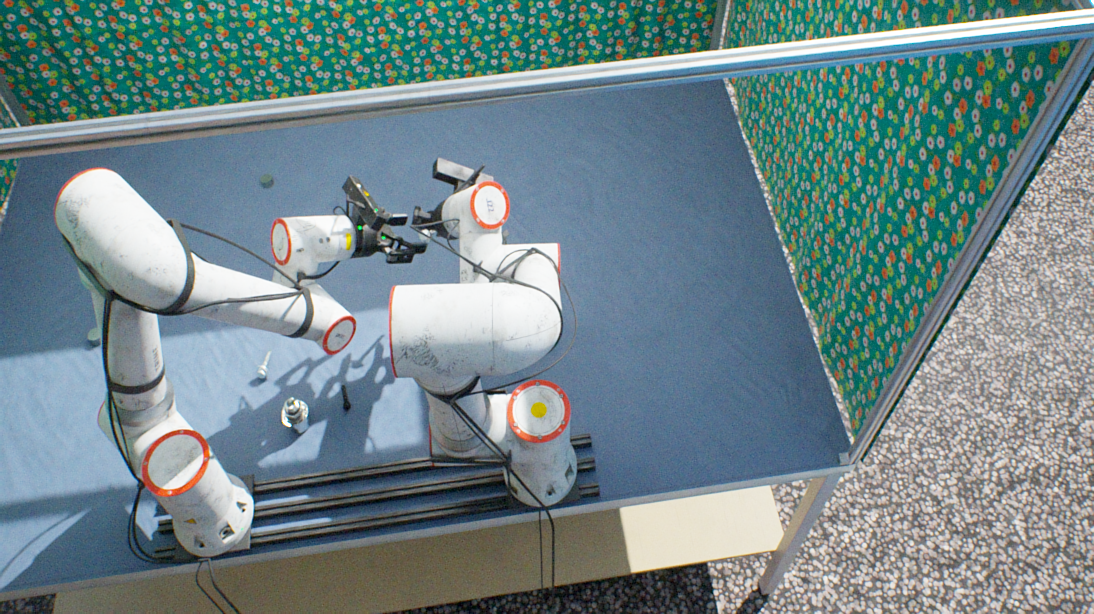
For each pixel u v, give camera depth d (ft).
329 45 7.235
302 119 2.844
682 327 6.240
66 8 6.599
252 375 6.044
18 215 6.854
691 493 5.624
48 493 5.575
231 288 4.342
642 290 6.421
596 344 6.166
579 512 5.674
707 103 7.500
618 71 2.901
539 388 5.068
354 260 6.590
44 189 7.003
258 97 7.512
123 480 5.620
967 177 4.151
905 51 3.009
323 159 7.165
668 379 6.007
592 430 5.796
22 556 5.349
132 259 3.964
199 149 7.236
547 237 6.701
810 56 2.953
